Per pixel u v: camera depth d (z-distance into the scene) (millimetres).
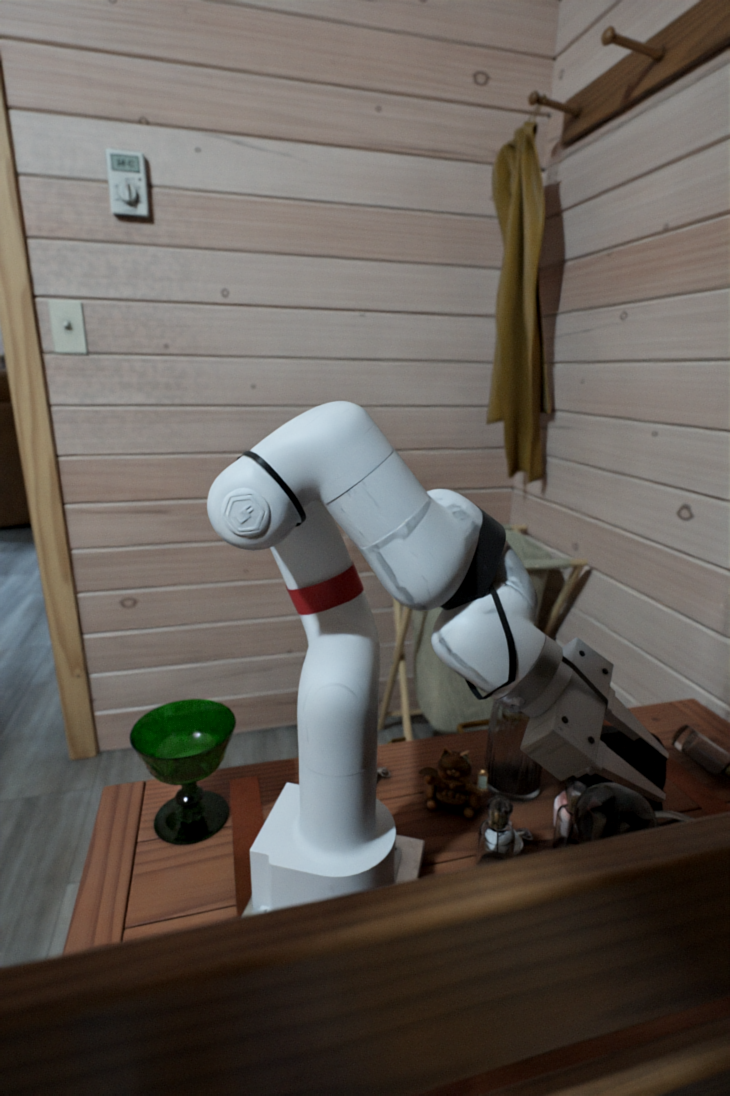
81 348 1328
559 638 1536
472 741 909
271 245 1371
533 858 272
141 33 1194
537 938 260
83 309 1311
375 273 1449
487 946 253
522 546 1542
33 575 3025
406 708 1493
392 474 467
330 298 1439
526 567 1311
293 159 1330
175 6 1195
